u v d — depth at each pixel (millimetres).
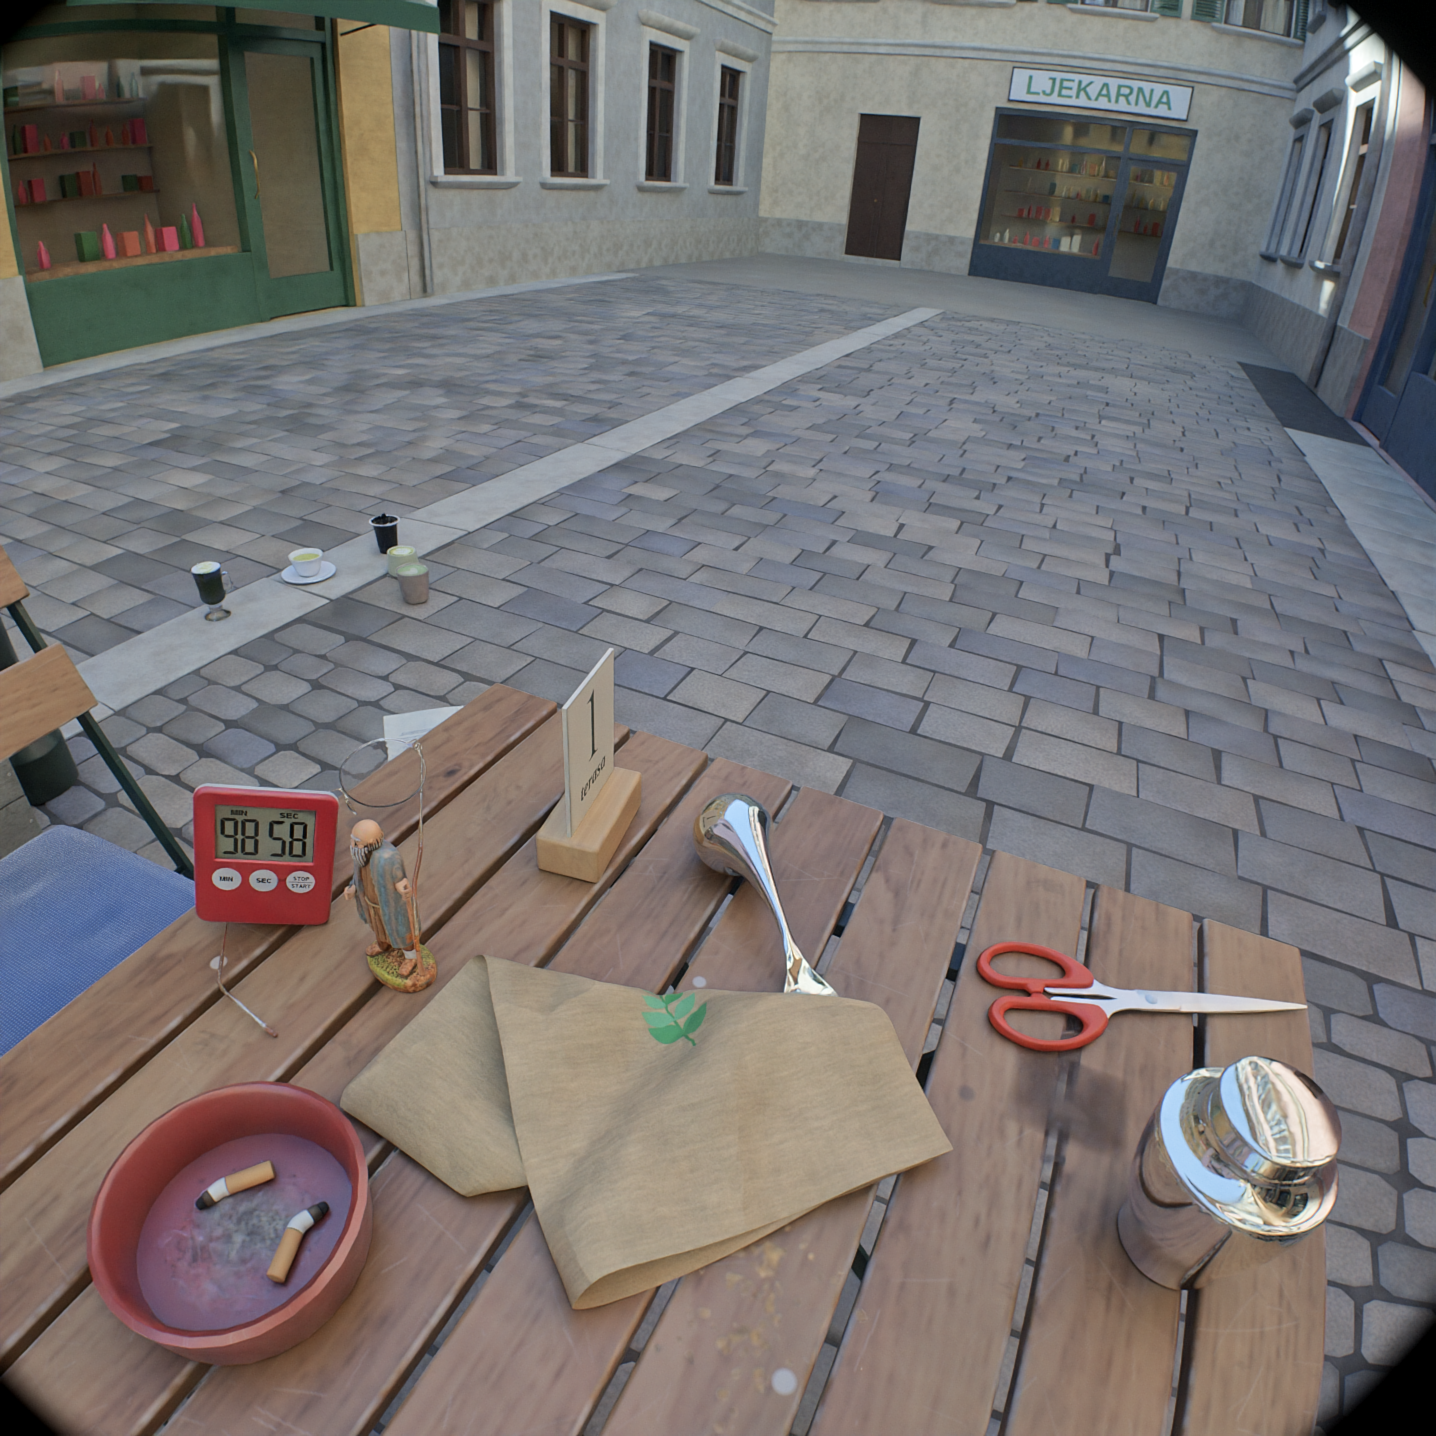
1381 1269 926
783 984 437
